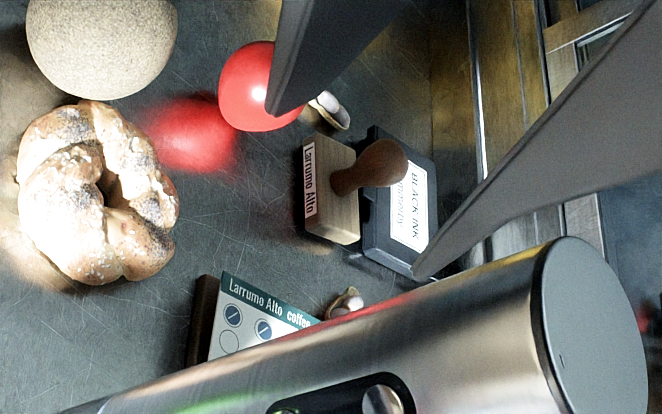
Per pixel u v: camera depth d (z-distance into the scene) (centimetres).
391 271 59.2
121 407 28.2
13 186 39.0
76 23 37.7
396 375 20.1
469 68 69.1
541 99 63.7
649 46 9.5
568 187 11.3
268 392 22.9
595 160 10.8
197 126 49.6
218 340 42.6
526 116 64.4
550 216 59.3
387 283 58.5
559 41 65.4
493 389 18.4
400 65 69.1
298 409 22.0
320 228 52.8
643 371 20.9
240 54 48.2
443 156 67.4
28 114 40.9
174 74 49.5
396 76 68.0
